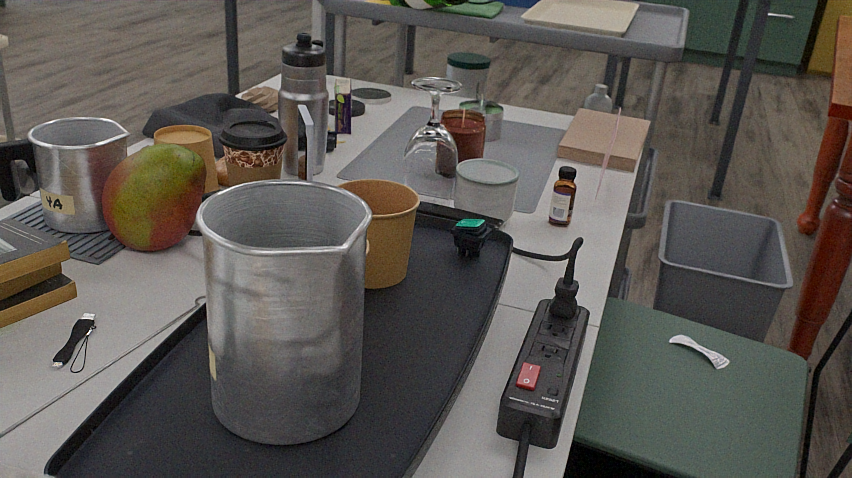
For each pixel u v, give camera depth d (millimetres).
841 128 2734
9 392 685
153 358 646
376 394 639
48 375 710
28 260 758
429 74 4547
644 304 2381
